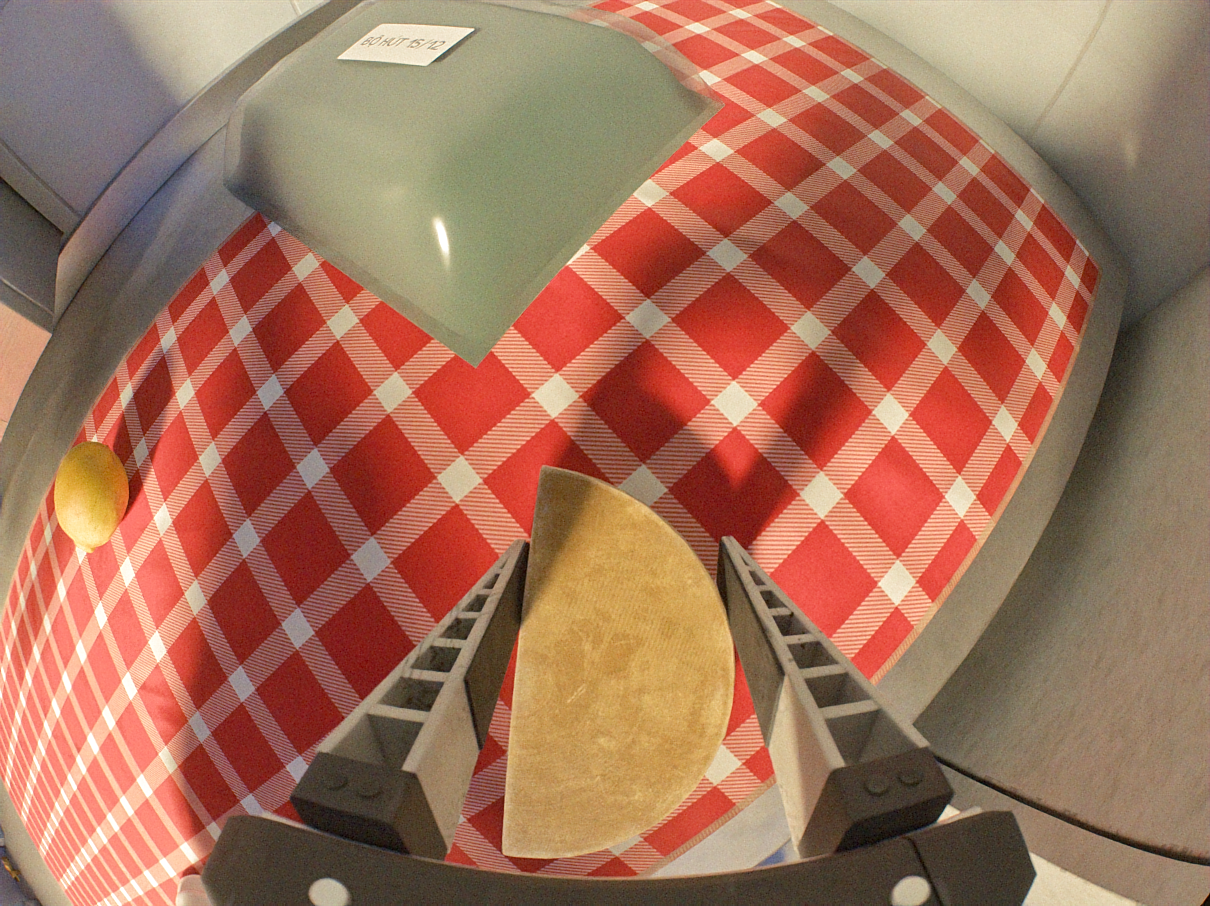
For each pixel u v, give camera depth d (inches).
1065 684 5.19
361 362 8.25
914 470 7.23
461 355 8.07
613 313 8.16
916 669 6.49
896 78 9.70
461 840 6.21
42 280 6.92
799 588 6.95
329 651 7.08
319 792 2.35
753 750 6.39
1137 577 4.90
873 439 7.40
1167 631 3.36
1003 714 6.22
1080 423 7.18
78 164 7.39
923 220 8.41
